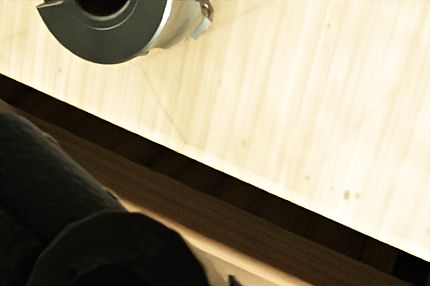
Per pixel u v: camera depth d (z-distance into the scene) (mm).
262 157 353
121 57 309
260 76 342
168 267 95
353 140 337
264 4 333
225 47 344
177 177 498
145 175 430
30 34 374
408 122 327
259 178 356
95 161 430
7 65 383
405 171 333
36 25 371
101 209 103
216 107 353
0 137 105
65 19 313
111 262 95
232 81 347
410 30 316
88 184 106
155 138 368
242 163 357
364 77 328
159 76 358
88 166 425
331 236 484
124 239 97
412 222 339
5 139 105
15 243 100
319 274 396
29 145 106
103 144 508
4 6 374
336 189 346
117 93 367
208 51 347
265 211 490
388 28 319
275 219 486
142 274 94
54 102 534
